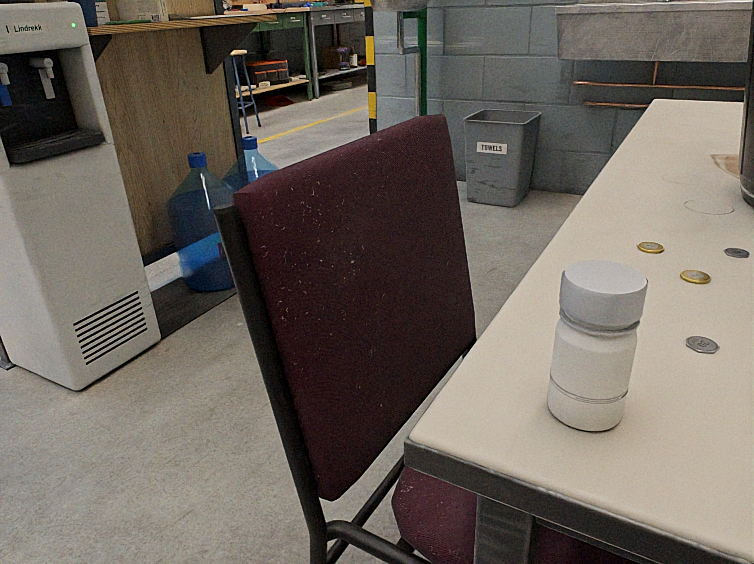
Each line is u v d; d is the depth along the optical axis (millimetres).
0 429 1463
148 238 2101
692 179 718
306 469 596
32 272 1405
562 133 2865
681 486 279
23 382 1645
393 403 703
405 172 701
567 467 293
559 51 2352
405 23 3036
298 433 583
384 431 691
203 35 2134
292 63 6621
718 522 260
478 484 306
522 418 328
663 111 1113
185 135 2158
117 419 1481
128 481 1286
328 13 6016
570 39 2304
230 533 1149
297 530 1149
